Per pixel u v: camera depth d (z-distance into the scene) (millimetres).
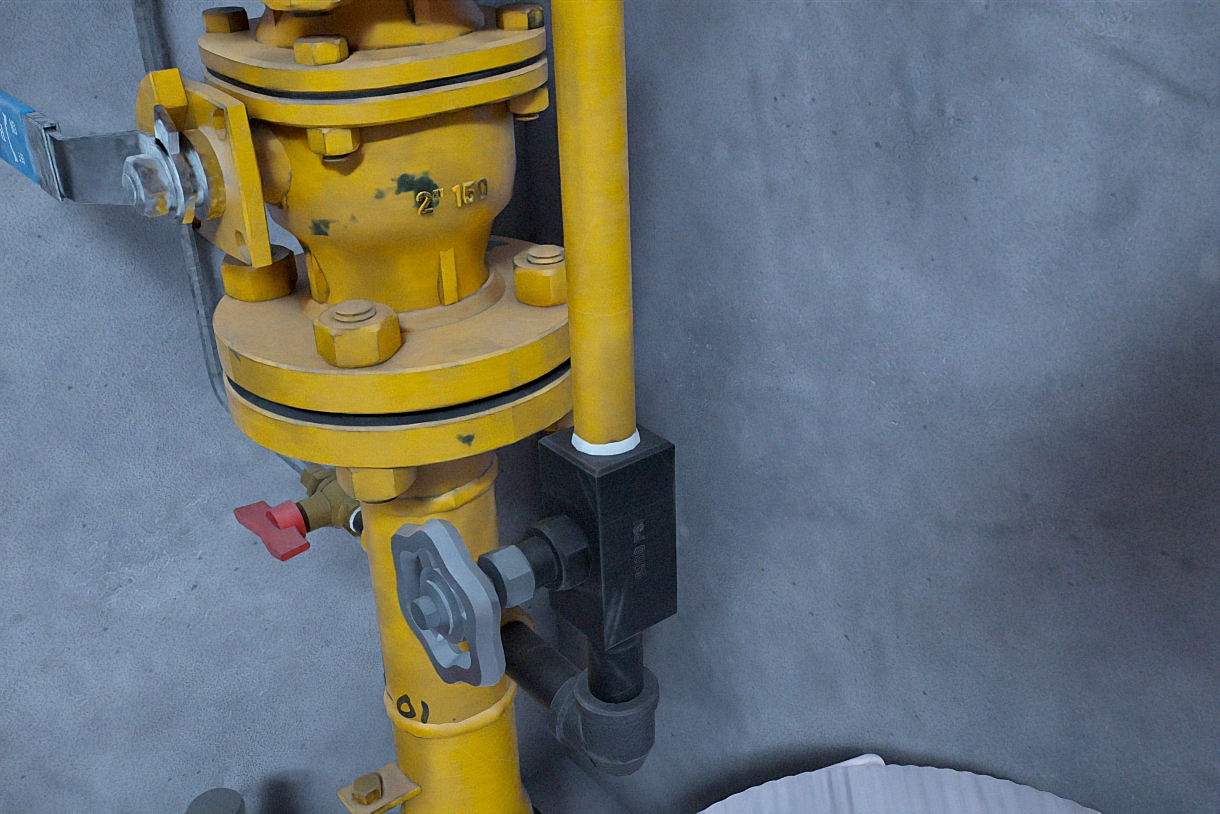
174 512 798
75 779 820
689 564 865
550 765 1108
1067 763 643
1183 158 496
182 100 438
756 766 876
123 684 818
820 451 720
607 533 417
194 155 434
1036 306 572
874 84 607
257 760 906
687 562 866
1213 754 572
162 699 840
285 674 895
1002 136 558
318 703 923
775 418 743
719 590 845
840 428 700
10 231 681
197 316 738
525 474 972
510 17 451
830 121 636
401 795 598
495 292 505
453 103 432
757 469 772
